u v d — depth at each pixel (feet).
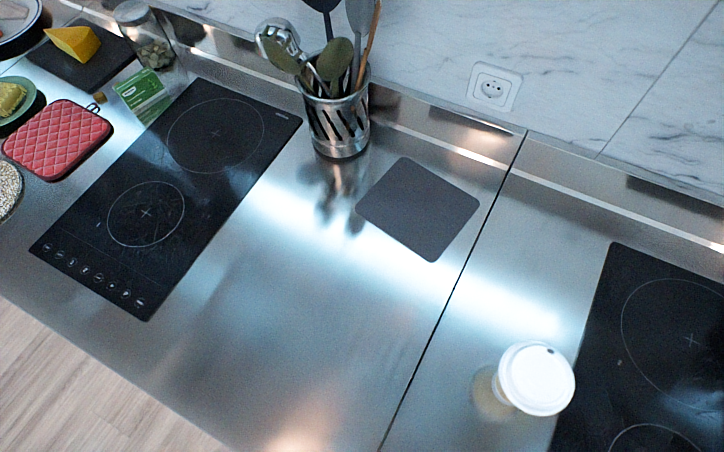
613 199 2.492
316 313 2.320
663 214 2.399
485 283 2.360
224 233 2.582
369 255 2.471
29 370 5.019
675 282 2.300
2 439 4.675
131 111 3.098
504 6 1.932
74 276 2.470
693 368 2.090
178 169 2.808
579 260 2.401
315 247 2.511
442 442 1.998
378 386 2.128
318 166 2.790
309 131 2.935
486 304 2.303
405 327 2.263
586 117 2.206
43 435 4.676
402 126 2.890
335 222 2.585
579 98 2.134
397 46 2.431
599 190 2.488
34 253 2.554
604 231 2.480
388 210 2.595
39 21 3.647
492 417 2.039
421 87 2.605
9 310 5.388
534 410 1.704
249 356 2.226
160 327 2.320
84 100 3.172
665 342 2.154
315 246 2.514
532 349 1.775
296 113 3.019
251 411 2.098
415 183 2.680
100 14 3.628
